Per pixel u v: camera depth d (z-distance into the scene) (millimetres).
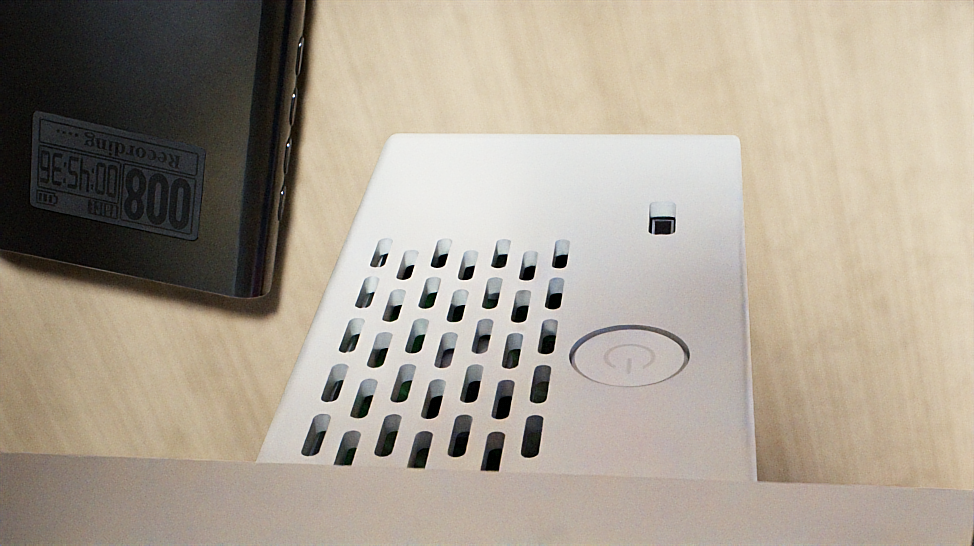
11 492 74
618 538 75
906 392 264
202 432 260
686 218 169
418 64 229
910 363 261
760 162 241
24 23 211
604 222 169
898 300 255
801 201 244
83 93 217
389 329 150
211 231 229
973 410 267
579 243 164
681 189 175
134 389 255
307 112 232
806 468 271
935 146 241
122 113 219
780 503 81
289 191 239
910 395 264
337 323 151
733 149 184
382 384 142
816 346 258
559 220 169
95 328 249
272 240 234
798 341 258
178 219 228
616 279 158
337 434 135
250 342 252
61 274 243
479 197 174
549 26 228
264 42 215
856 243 249
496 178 178
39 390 254
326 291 157
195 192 226
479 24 227
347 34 226
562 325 150
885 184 244
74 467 78
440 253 166
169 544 70
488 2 225
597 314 152
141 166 223
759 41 231
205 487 77
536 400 155
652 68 232
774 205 245
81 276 244
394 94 232
